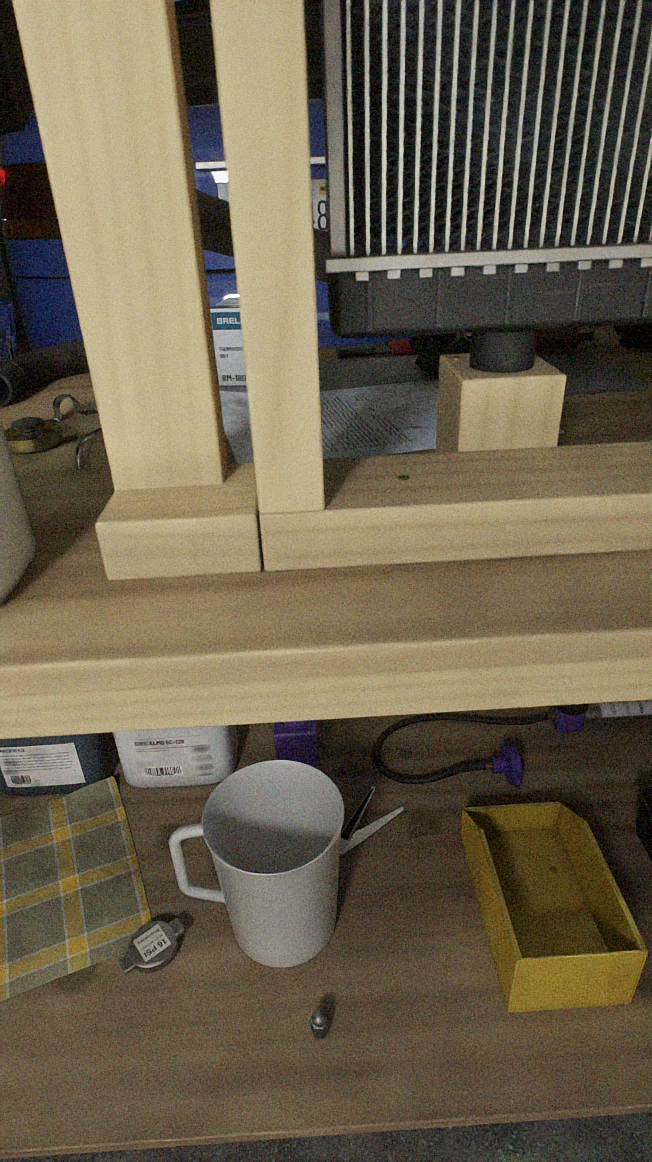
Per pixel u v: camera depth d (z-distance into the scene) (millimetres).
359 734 1139
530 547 404
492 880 781
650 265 420
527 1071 698
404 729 1145
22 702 429
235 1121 671
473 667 345
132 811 1015
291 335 337
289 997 772
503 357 448
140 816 1006
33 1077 711
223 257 1742
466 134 394
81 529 468
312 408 356
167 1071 711
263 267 321
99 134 334
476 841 853
